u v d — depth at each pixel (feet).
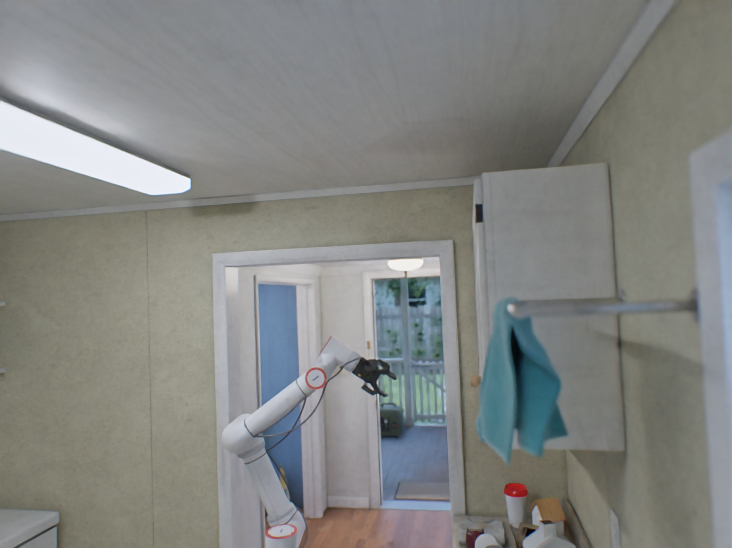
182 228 8.050
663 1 2.815
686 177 2.763
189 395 7.932
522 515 6.536
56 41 3.106
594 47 3.458
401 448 20.251
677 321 2.974
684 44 2.710
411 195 7.388
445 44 3.335
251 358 10.237
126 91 3.870
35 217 8.524
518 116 4.769
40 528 7.698
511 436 3.246
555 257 4.251
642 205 3.466
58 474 8.317
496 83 3.992
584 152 5.034
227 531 7.692
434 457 18.969
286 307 15.151
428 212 7.333
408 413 23.709
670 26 2.876
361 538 12.835
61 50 3.217
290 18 2.954
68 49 3.208
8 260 8.633
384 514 14.192
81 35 3.049
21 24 2.906
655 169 3.201
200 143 5.201
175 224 8.075
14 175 6.151
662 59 3.011
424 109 4.492
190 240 8.017
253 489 10.044
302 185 7.306
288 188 7.467
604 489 4.875
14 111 3.938
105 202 7.953
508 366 3.257
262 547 10.315
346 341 14.944
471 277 7.190
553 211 4.266
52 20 2.878
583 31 3.237
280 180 6.948
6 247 8.649
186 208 8.048
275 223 7.762
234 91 3.948
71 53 3.260
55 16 2.840
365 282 14.850
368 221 7.494
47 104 4.057
